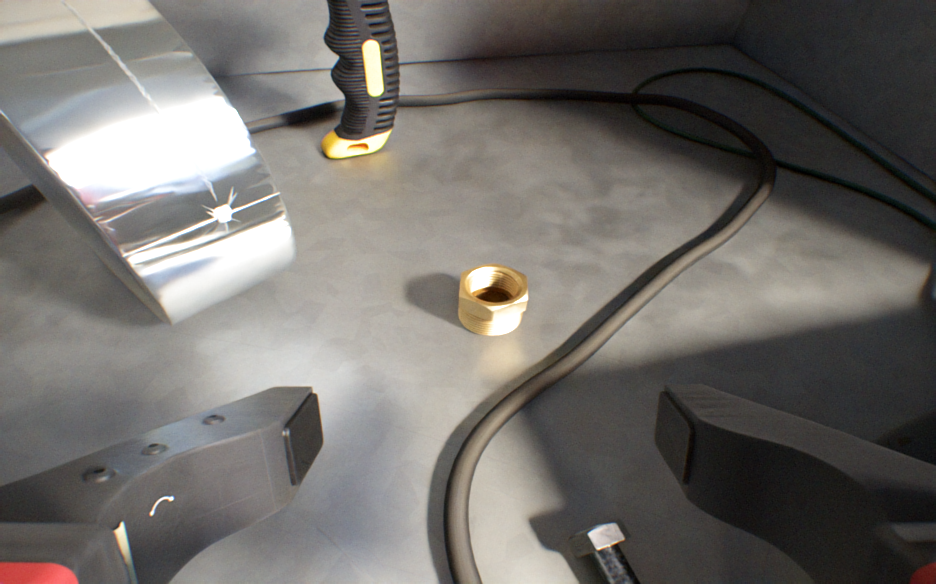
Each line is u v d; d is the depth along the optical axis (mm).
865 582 54
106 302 233
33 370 208
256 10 344
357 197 289
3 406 197
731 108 377
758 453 92
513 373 217
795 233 286
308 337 225
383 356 220
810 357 230
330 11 252
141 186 143
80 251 253
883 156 344
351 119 297
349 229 271
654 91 389
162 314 192
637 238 277
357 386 210
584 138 340
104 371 209
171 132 144
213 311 232
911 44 319
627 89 389
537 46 414
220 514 96
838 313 248
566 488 186
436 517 178
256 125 322
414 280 250
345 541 171
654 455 196
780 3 398
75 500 74
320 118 342
